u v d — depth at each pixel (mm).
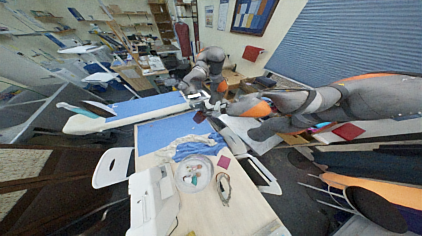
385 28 547
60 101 1087
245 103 367
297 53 931
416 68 527
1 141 680
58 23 2881
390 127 694
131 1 3131
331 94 275
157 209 397
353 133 752
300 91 320
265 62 1269
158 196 443
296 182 1188
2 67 1085
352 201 756
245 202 582
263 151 855
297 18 821
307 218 976
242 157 821
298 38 873
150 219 361
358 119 296
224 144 827
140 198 398
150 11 3464
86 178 911
